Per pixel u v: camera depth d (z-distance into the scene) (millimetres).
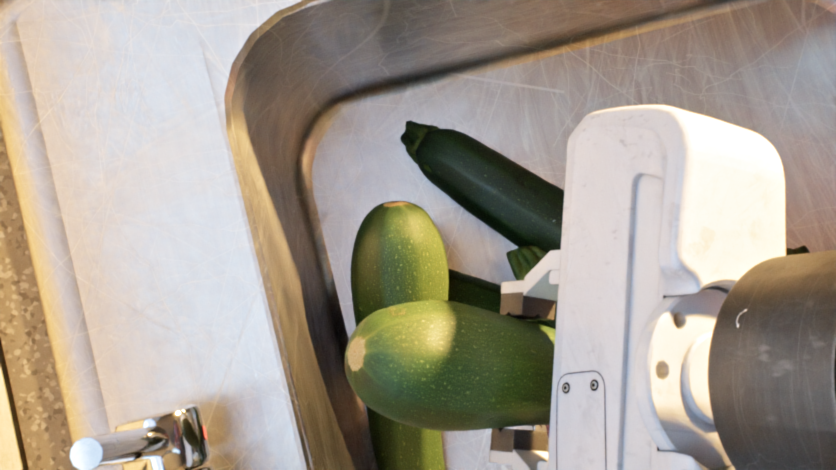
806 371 343
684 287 416
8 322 541
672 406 410
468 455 704
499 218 677
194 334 538
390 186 716
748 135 441
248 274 540
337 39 610
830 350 338
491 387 461
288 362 540
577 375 453
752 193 431
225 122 546
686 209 412
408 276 600
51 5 549
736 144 431
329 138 719
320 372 618
